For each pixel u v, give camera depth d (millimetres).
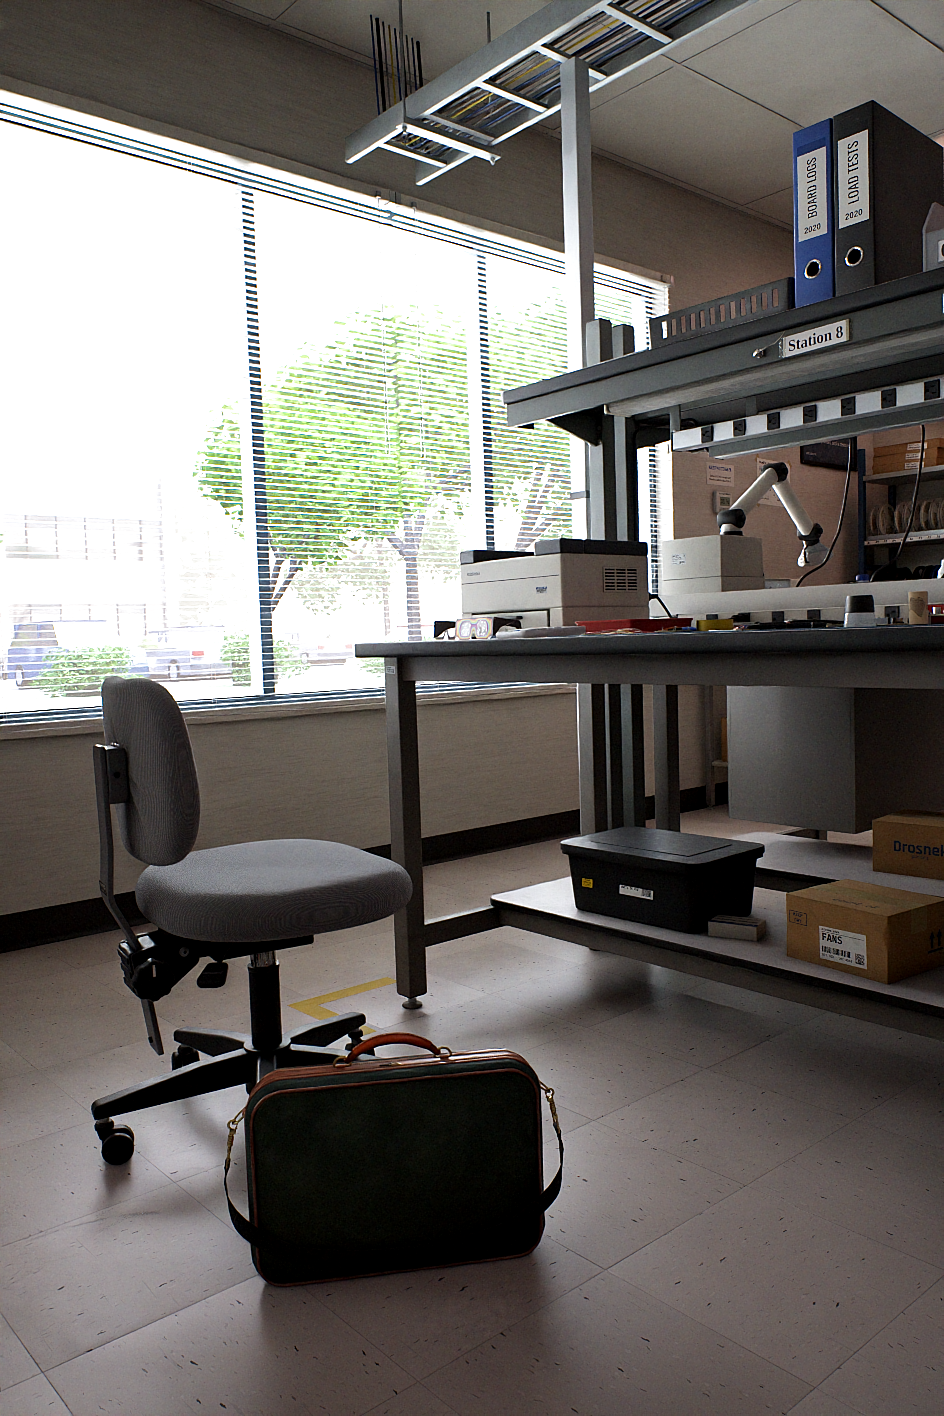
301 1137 1351
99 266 3056
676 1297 1317
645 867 2233
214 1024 2327
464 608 2510
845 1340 1225
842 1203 1520
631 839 2413
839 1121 1773
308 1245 1362
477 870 3785
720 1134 1743
